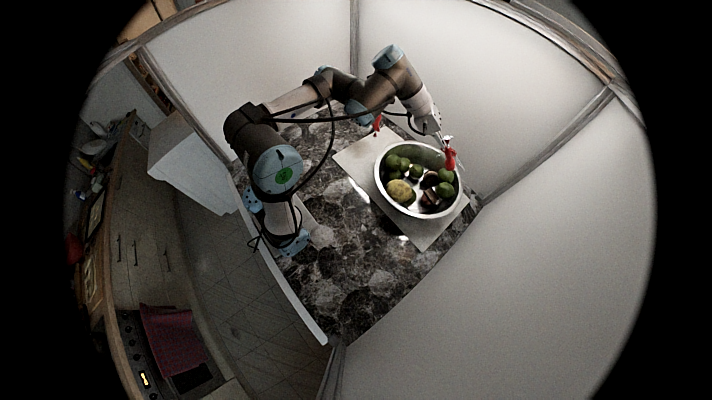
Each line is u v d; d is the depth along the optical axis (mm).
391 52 234
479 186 662
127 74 721
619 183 83
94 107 582
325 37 565
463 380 112
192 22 242
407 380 167
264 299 1225
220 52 374
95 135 722
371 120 297
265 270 1318
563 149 282
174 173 836
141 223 834
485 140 523
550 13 101
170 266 954
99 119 702
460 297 261
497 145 495
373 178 705
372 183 696
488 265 268
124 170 788
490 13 245
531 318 109
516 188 447
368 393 187
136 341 388
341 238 607
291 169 231
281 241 381
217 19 286
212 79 424
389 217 640
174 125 829
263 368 999
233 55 412
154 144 766
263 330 1125
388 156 621
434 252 593
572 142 251
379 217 642
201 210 1508
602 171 119
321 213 642
